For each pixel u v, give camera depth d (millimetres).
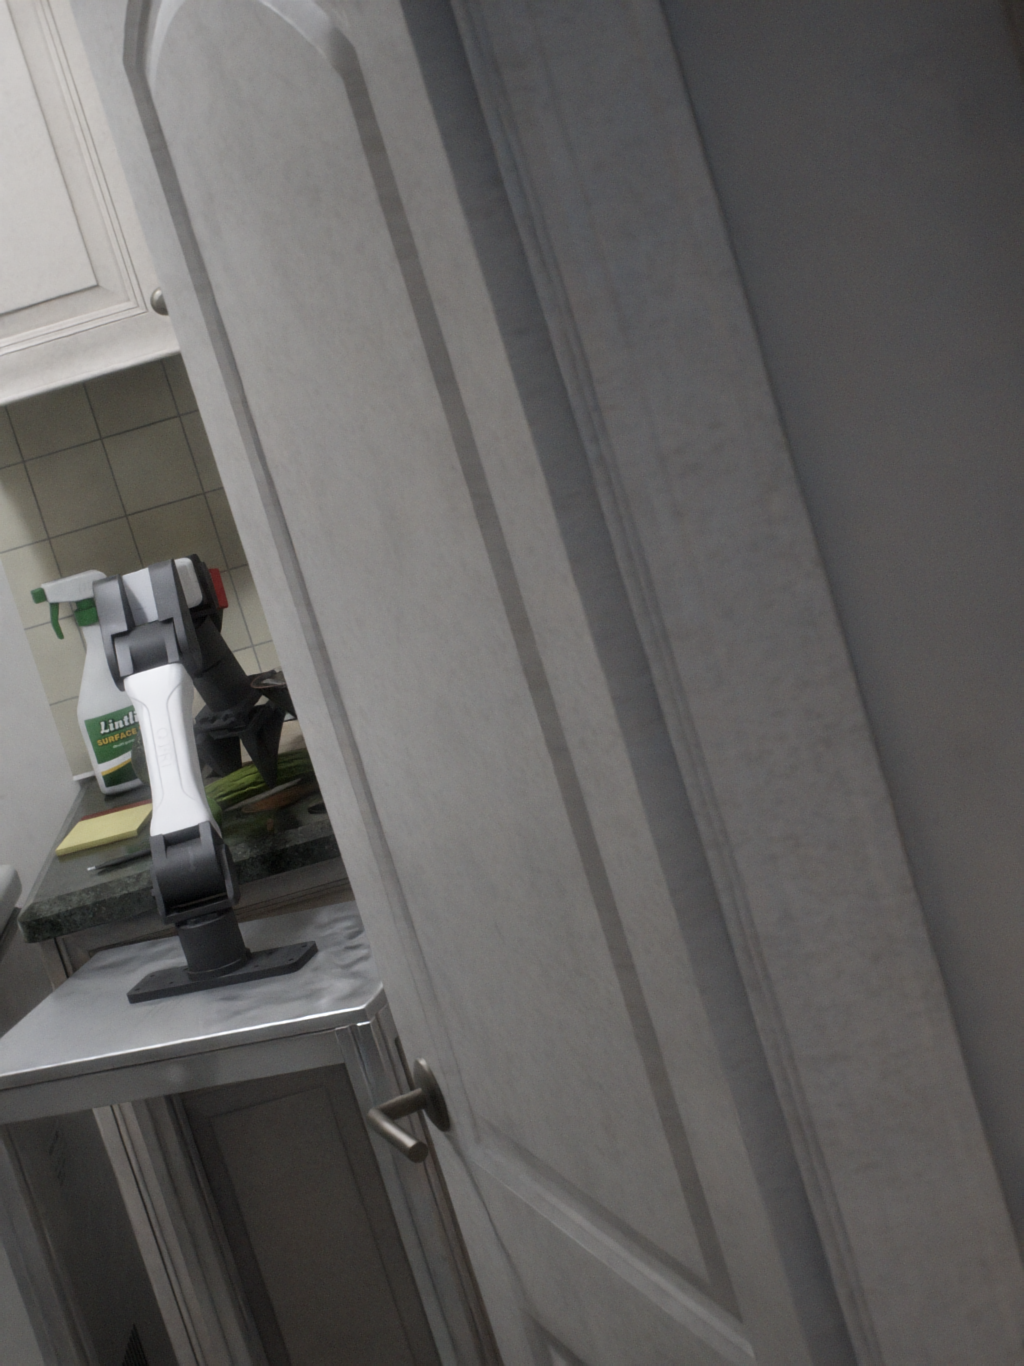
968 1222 2222
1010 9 2086
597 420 2148
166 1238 4522
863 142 2113
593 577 2288
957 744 2182
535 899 2635
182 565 4460
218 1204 4521
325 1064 3942
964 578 2162
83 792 4935
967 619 2167
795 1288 2377
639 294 2115
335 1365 4549
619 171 2101
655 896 2353
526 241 2182
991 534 2157
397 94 2283
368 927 3168
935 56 2102
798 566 2139
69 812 4887
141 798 4789
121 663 4258
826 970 2194
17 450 4905
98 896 4407
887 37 2100
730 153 2115
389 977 3159
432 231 2312
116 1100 4029
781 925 2192
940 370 2138
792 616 2149
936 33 2099
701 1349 2625
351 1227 4513
